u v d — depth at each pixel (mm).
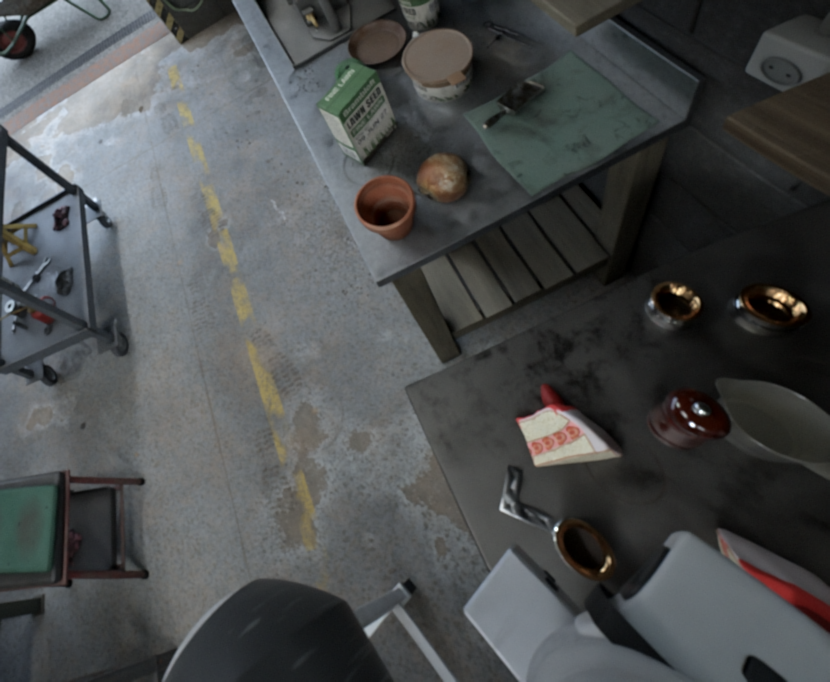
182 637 1440
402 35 1251
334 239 1985
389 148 1110
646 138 846
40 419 2157
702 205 945
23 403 2251
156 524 1672
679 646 186
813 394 581
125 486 1805
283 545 1459
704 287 674
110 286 2402
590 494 616
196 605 1471
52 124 3433
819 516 539
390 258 973
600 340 701
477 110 1050
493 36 1131
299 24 1473
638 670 172
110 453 1912
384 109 1073
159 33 3405
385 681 171
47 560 1306
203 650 173
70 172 3041
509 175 941
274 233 2135
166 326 2130
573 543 600
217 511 1607
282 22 1515
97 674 1384
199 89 2888
